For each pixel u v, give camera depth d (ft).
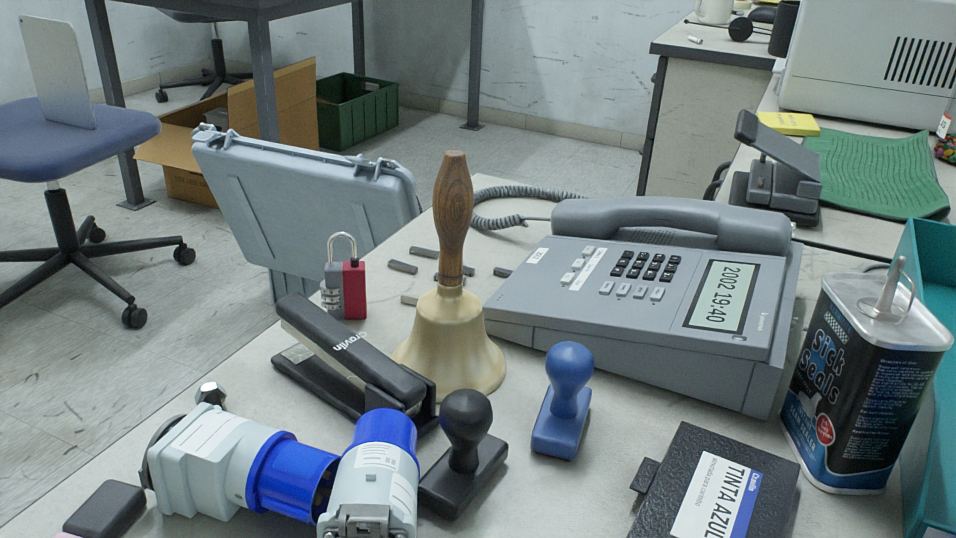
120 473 1.329
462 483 1.275
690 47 4.868
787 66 3.483
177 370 5.417
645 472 1.328
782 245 1.811
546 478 1.364
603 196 8.679
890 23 3.218
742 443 1.403
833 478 1.349
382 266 2.050
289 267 5.569
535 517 1.281
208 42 12.626
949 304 1.977
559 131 10.542
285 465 1.195
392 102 10.332
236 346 5.713
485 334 1.603
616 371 1.634
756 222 1.839
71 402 5.054
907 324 1.262
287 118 8.262
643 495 1.338
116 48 10.998
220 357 5.580
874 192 2.675
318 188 4.668
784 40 4.646
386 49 11.251
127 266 6.732
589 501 1.319
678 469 1.334
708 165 5.185
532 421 1.503
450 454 1.303
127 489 1.237
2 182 8.269
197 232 7.395
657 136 5.257
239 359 1.644
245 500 1.201
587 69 9.989
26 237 7.141
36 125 5.653
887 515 1.321
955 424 1.534
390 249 2.142
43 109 5.748
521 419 1.507
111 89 7.218
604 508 1.306
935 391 1.333
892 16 3.203
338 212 4.783
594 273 1.823
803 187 2.345
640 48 9.553
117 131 5.597
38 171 4.983
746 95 4.868
